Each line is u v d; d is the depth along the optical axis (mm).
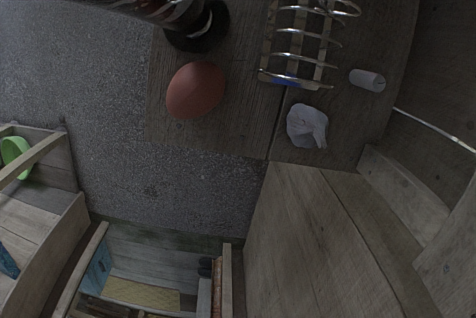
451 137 1269
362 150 315
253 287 1105
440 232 139
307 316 501
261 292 947
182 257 1653
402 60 248
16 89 907
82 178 1260
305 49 244
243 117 283
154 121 278
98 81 985
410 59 299
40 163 1105
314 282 523
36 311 635
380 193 258
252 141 300
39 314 651
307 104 278
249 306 1102
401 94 327
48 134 1012
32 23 738
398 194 224
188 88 205
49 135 1016
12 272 547
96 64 940
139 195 1342
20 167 676
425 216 176
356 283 363
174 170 1268
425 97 269
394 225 307
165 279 1820
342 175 504
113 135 1138
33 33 771
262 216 1199
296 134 253
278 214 936
